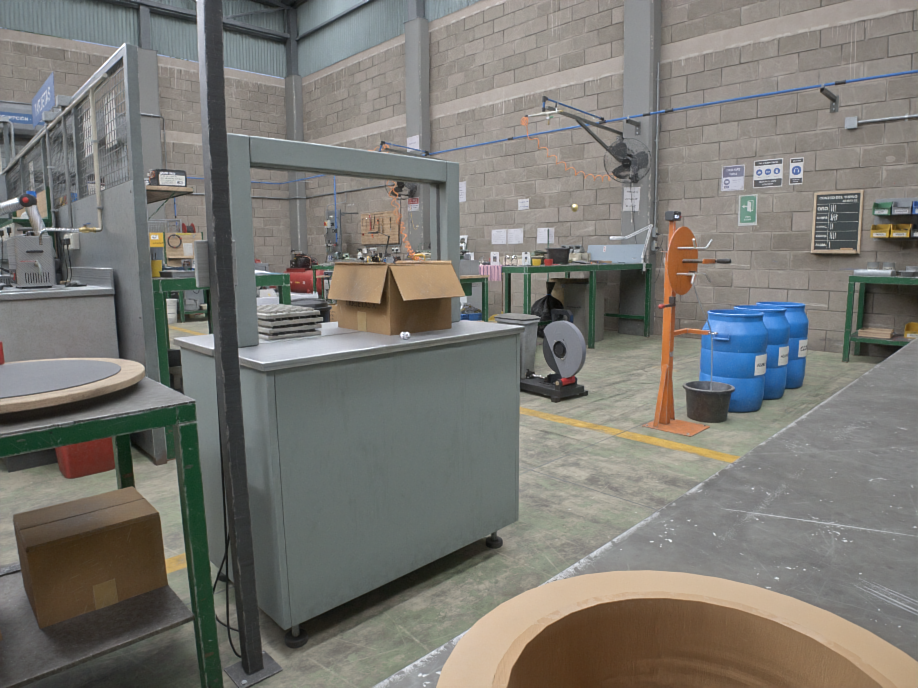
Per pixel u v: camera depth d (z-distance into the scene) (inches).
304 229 504.66
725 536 10.87
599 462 111.66
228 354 49.92
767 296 246.17
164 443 111.47
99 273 120.97
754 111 241.03
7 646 44.99
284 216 506.97
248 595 53.27
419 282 68.25
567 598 5.77
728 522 11.44
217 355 50.11
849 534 10.76
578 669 5.66
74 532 49.33
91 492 97.67
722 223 256.39
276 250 505.02
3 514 88.30
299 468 55.38
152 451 111.01
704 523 11.43
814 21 220.32
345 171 66.29
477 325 77.09
